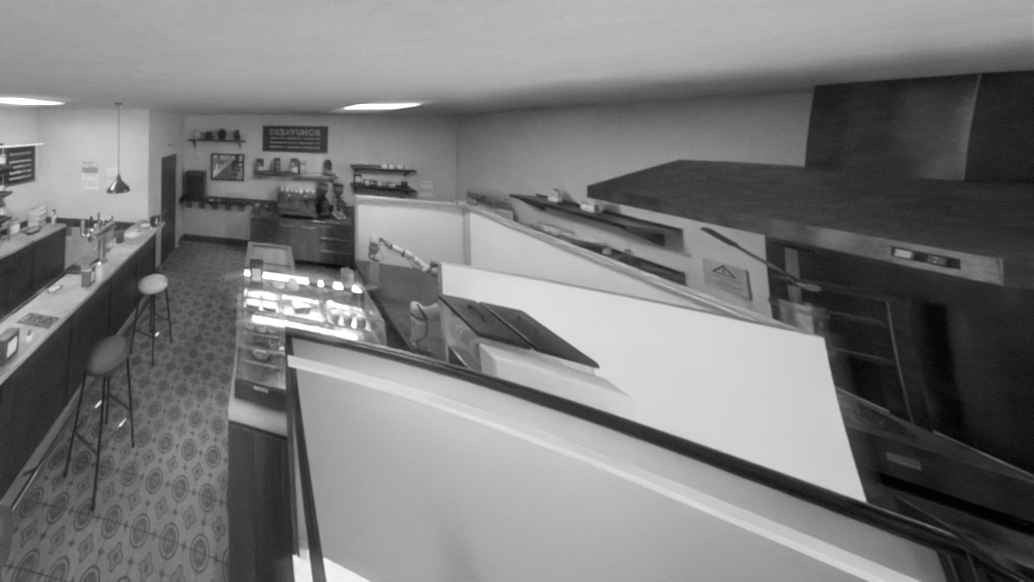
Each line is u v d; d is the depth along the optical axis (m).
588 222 3.336
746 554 1.201
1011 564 1.821
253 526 1.729
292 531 1.437
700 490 1.206
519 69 1.306
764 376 1.849
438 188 5.167
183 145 6.065
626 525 1.243
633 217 3.018
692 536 1.218
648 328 1.902
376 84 1.670
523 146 3.949
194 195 5.825
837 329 2.363
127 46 0.897
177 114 5.635
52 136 4.639
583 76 1.544
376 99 2.582
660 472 1.218
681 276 2.818
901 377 2.208
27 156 4.494
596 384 1.484
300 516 1.458
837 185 2.084
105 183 4.470
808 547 1.000
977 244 1.722
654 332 1.899
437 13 0.645
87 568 1.953
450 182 5.129
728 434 1.883
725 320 1.855
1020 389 2.073
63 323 2.466
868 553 1.163
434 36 0.803
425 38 0.818
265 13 0.623
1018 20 1.040
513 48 0.960
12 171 4.260
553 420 1.258
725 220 2.127
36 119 4.663
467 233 3.666
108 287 3.095
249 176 5.843
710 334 1.867
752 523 1.013
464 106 3.486
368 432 1.384
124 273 3.419
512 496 1.296
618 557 1.253
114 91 2.133
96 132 4.476
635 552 1.245
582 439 1.247
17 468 2.197
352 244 4.887
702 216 2.193
